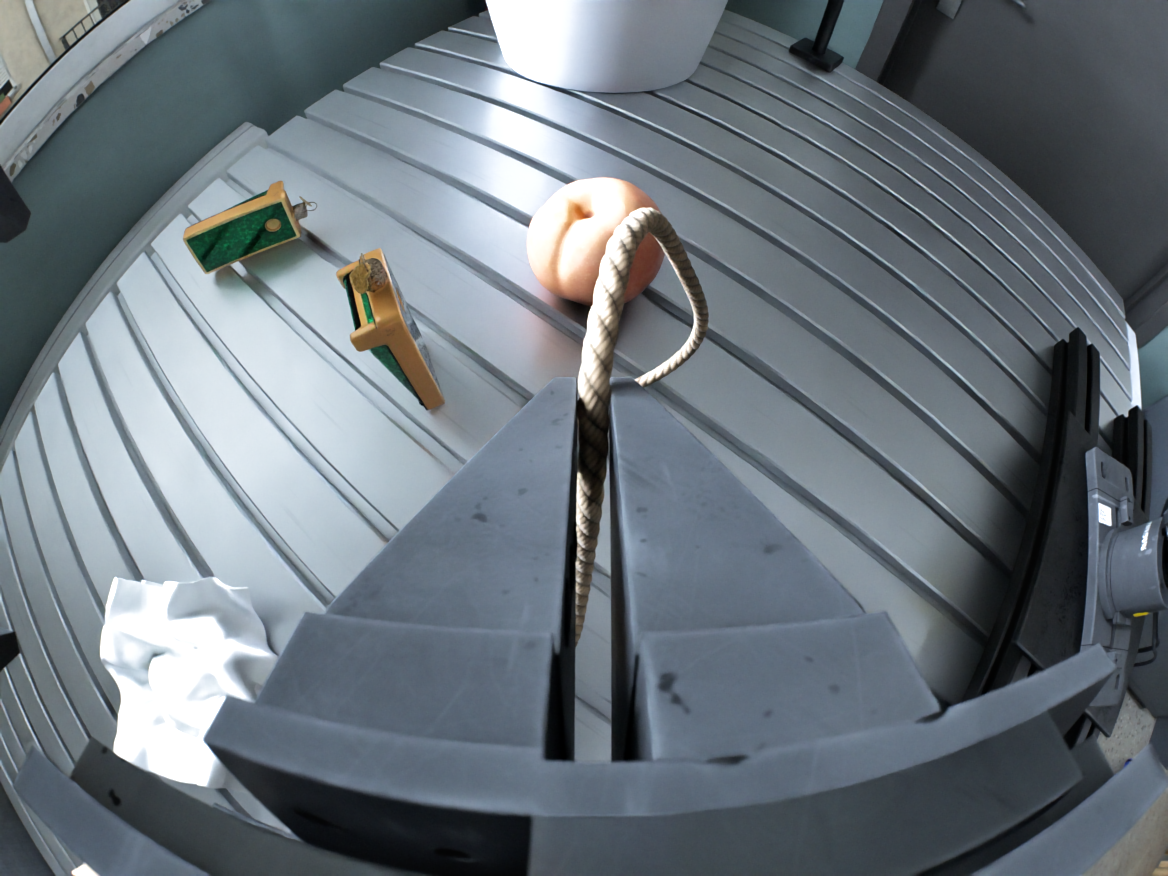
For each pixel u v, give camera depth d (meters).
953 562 0.260
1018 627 0.203
